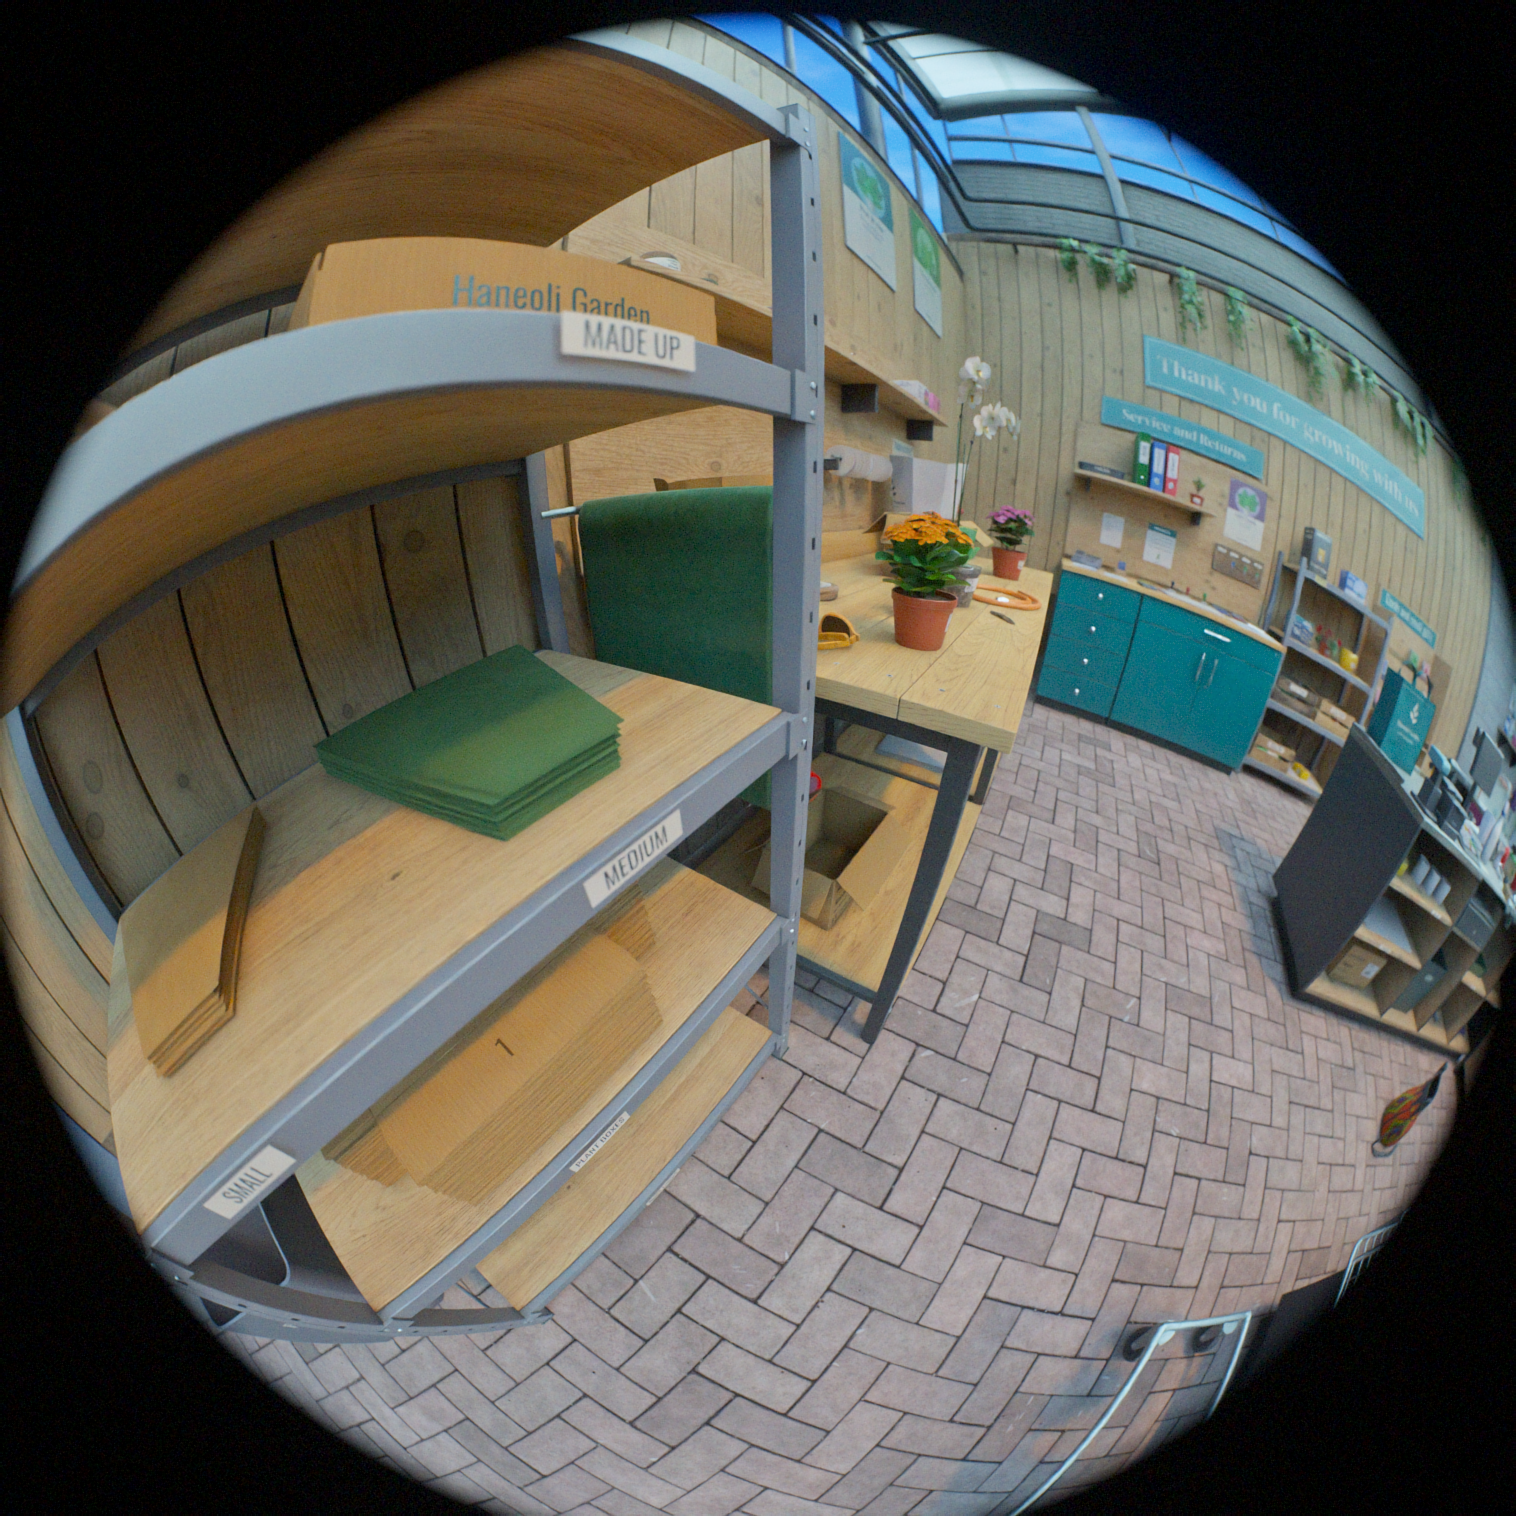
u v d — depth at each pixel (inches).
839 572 49.38
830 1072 38.82
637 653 27.45
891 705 21.58
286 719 16.15
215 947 6.77
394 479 15.20
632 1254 24.26
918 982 46.59
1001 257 56.86
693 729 18.56
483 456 17.05
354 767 14.69
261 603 12.98
